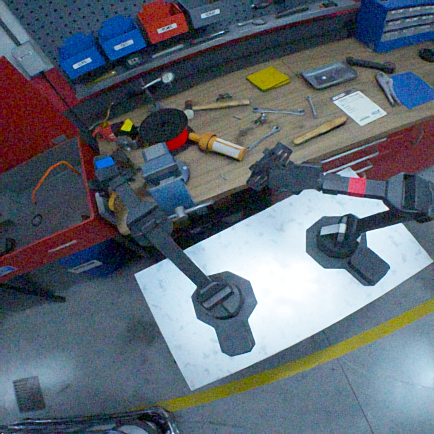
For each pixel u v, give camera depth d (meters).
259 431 1.420
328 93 1.213
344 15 1.246
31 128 1.235
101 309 1.934
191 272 0.767
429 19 1.144
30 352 1.890
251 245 1.017
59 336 1.905
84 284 2.042
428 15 1.161
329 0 1.089
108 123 1.282
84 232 1.218
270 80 1.300
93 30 0.969
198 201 1.108
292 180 0.638
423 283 1.577
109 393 1.671
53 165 1.381
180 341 0.923
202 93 1.362
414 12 1.087
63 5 0.835
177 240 1.927
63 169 1.562
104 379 1.718
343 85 1.219
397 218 0.642
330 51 1.337
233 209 1.532
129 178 0.987
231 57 1.335
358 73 1.185
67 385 1.738
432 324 1.463
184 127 1.139
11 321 2.030
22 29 0.876
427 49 1.203
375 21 1.141
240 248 1.020
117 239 1.399
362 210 0.985
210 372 0.862
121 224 1.134
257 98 1.278
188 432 1.486
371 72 1.225
